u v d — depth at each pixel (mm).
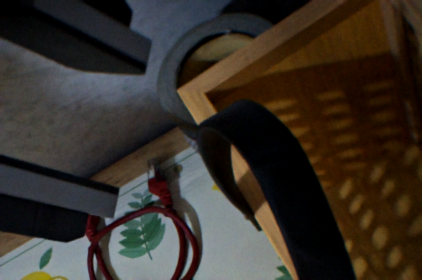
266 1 583
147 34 572
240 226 596
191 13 569
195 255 598
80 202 159
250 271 581
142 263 620
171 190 631
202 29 539
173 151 643
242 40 536
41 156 649
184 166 633
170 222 622
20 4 141
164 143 649
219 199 611
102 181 662
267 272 575
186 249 608
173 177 634
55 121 619
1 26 152
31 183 147
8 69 556
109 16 160
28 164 146
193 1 560
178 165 635
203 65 556
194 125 517
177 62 539
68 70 577
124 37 159
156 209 617
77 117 623
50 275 652
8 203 149
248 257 585
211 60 556
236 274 585
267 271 575
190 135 536
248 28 524
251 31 523
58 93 593
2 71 556
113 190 166
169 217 618
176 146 643
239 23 529
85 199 160
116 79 601
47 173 150
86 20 149
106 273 625
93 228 641
